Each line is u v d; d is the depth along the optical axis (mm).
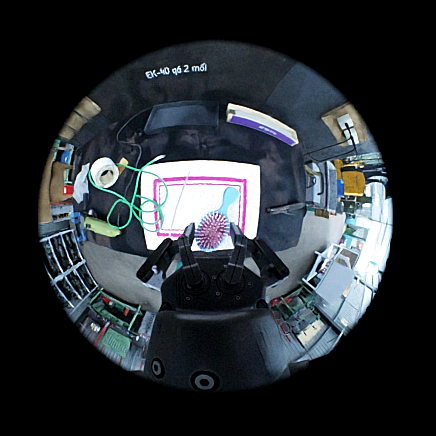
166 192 252
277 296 1848
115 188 224
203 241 137
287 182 310
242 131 250
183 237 99
